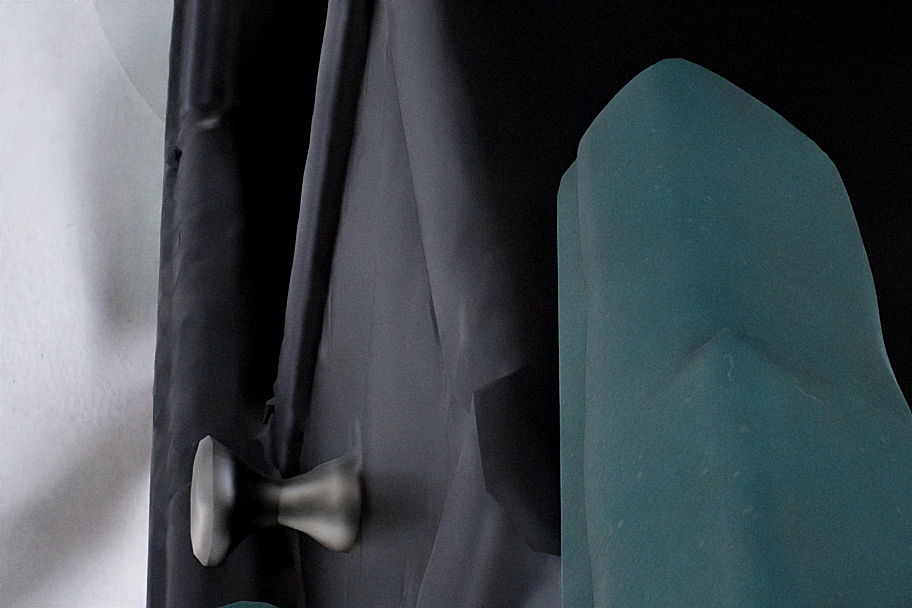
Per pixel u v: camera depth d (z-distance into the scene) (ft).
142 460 1.804
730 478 0.210
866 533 0.212
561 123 0.398
